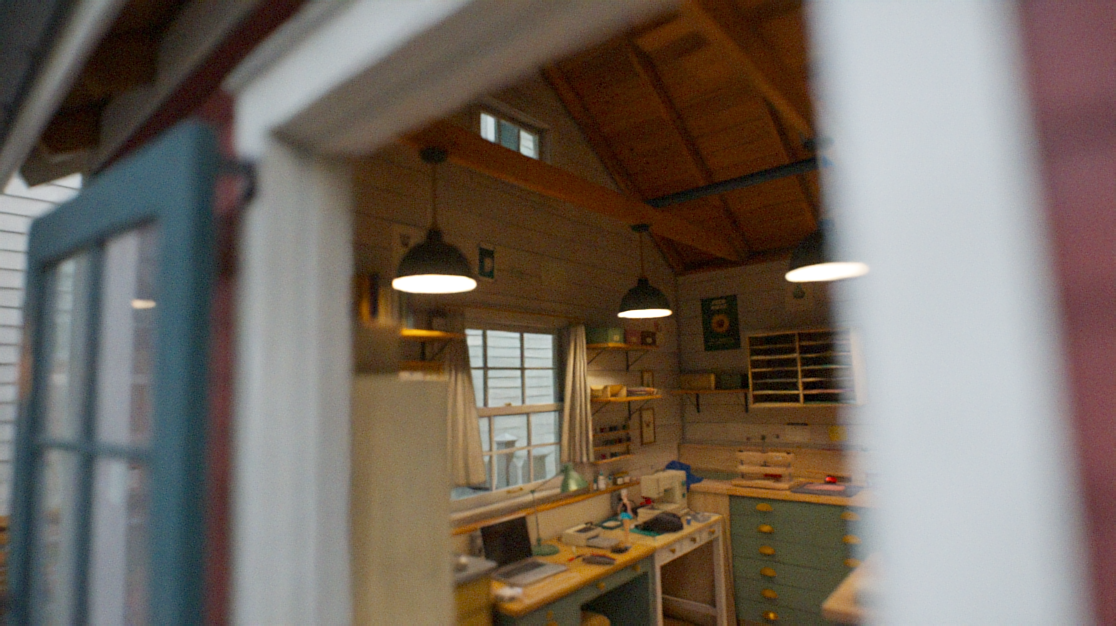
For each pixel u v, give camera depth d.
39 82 1.402
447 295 2.936
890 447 0.356
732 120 3.656
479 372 5.624
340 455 1.025
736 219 4.301
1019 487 0.314
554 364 3.660
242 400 0.964
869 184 0.373
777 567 3.496
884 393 0.360
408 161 2.826
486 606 2.256
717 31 1.499
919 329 0.350
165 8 1.377
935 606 0.335
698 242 3.905
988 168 0.332
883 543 0.355
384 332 1.352
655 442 4.313
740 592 3.631
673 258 4.734
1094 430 0.309
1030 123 0.333
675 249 4.776
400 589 1.210
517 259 3.364
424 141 2.172
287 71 0.930
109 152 1.727
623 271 4.227
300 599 0.946
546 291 3.537
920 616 0.340
